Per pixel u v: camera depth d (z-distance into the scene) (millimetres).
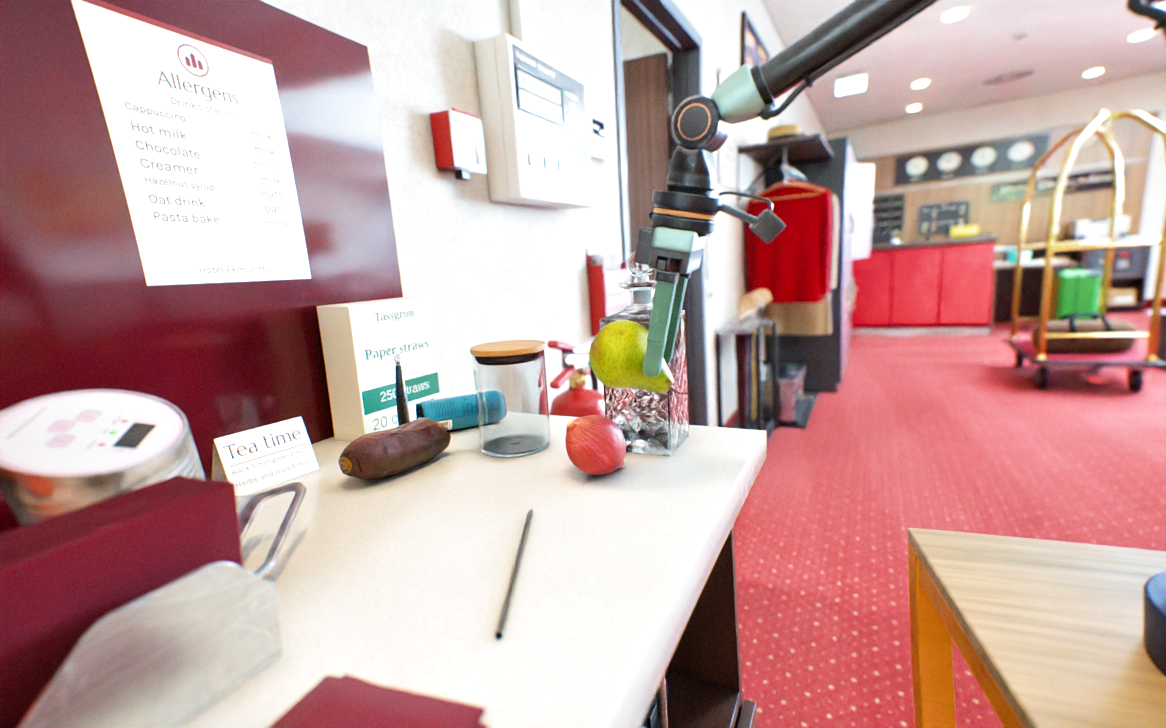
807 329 4298
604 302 1798
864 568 2177
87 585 353
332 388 923
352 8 1008
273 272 864
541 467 752
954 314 6862
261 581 412
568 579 490
